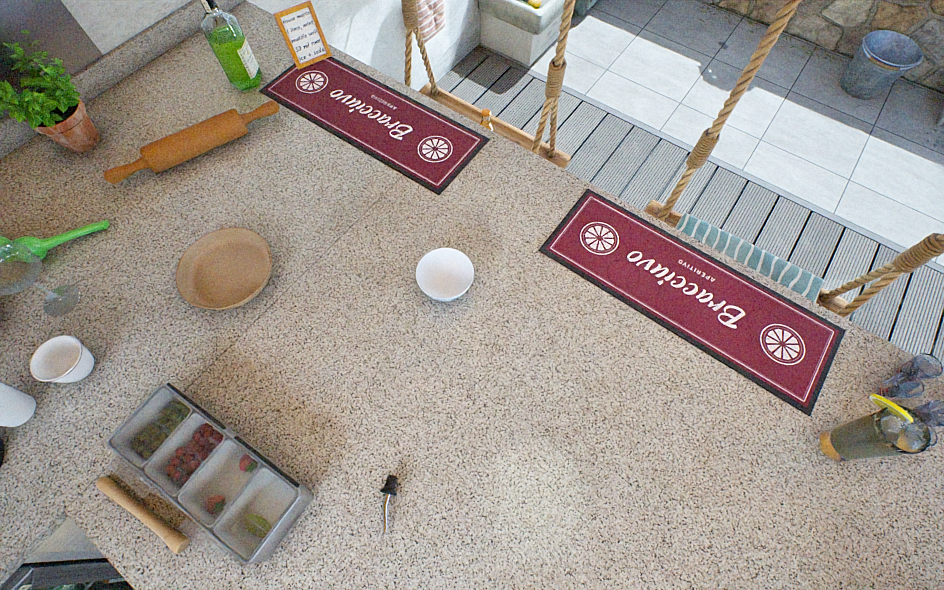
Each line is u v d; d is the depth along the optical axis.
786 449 0.894
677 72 2.727
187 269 1.047
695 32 2.890
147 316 1.015
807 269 2.138
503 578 0.798
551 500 0.853
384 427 0.911
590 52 2.804
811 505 0.850
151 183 1.178
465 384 0.949
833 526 0.835
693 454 0.890
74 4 1.185
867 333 1.001
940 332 2.001
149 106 1.299
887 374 0.961
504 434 0.905
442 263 1.047
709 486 0.864
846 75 2.623
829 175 2.385
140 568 0.803
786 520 0.839
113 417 0.918
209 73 1.360
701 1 3.030
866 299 1.152
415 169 1.195
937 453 0.892
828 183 2.361
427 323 1.009
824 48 2.821
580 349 0.983
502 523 0.836
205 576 0.798
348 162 1.211
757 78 2.706
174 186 1.174
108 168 1.199
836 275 2.124
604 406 0.930
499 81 2.689
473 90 2.655
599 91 2.654
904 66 2.397
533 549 0.818
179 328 1.002
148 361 0.969
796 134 2.511
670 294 1.037
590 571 0.803
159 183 1.178
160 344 0.986
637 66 2.749
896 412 0.755
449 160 1.209
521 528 0.832
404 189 1.172
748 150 2.459
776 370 0.960
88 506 0.847
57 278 1.056
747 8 2.912
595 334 0.999
